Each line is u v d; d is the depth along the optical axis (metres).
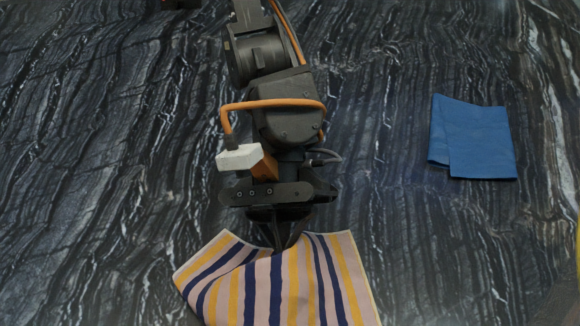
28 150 0.807
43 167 0.784
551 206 0.756
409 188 0.775
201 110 0.873
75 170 0.782
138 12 1.070
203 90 0.906
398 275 0.679
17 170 0.779
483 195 0.769
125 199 0.749
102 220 0.723
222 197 0.614
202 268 0.676
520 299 0.653
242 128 0.848
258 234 0.717
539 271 0.681
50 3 1.106
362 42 1.008
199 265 0.680
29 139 0.824
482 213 0.747
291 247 0.623
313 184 0.610
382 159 0.811
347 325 0.629
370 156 0.815
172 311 0.637
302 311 0.598
